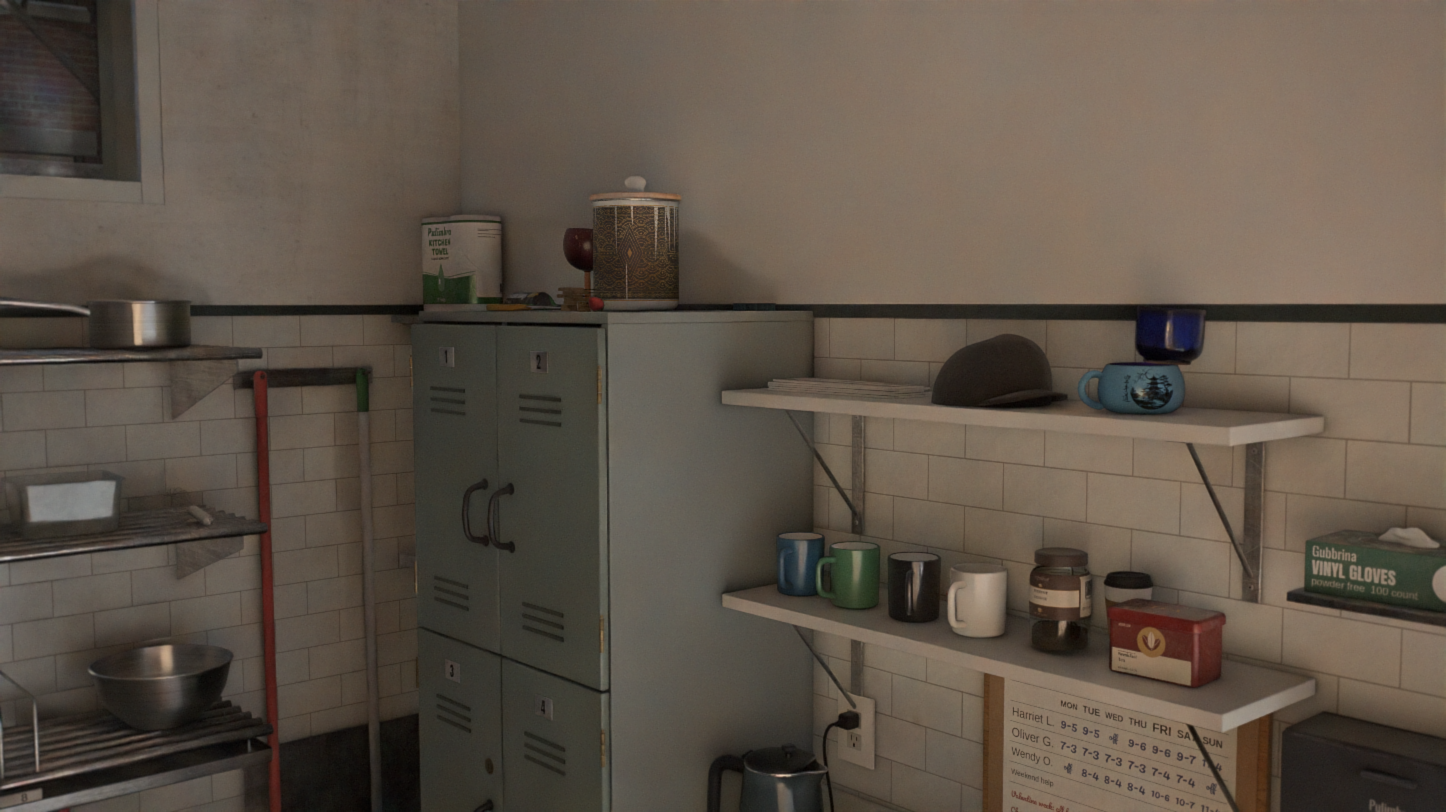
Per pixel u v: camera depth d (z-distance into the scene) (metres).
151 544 2.502
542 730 2.279
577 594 2.180
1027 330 2.068
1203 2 1.825
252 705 3.018
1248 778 1.818
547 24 2.978
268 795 3.039
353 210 3.109
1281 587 1.787
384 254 3.166
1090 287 1.981
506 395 2.307
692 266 2.653
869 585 2.152
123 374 2.796
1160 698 1.668
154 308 2.557
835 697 2.421
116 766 2.484
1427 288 1.630
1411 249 1.641
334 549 3.126
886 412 1.974
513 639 2.332
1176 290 1.878
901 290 2.253
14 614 2.686
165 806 2.904
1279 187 1.760
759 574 2.355
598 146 2.862
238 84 2.918
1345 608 1.571
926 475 2.234
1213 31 1.817
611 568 2.142
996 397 1.867
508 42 3.098
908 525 2.270
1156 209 1.894
